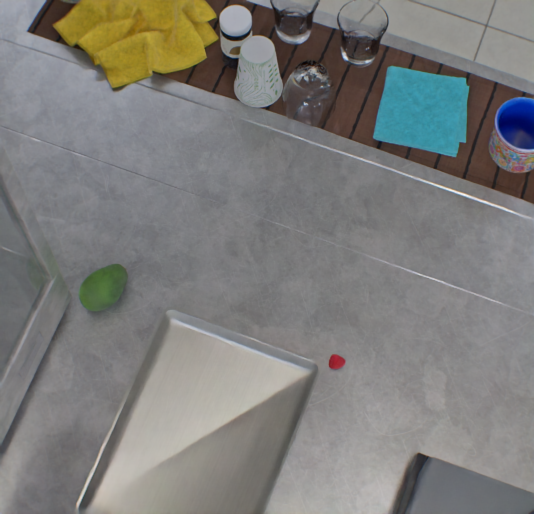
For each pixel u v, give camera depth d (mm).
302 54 1806
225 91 1779
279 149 1738
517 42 2950
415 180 1717
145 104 1772
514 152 1652
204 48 1812
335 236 1679
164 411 1570
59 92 1782
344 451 1548
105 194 1708
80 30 1824
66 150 1739
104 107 1770
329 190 1710
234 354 1604
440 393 1581
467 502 1320
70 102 1774
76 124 1758
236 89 1768
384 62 1801
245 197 1705
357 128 1752
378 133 1737
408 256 1666
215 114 1764
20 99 1777
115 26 1790
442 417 1567
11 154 1737
